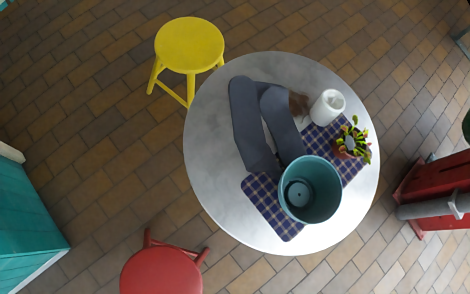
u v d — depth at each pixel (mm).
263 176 750
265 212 732
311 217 687
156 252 975
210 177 752
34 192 1429
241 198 742
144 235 1301
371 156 764
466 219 1027
